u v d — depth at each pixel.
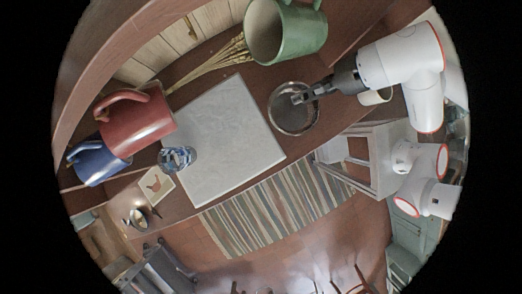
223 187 0.411
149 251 1.111
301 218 1.259
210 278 1.224
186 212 0.407
